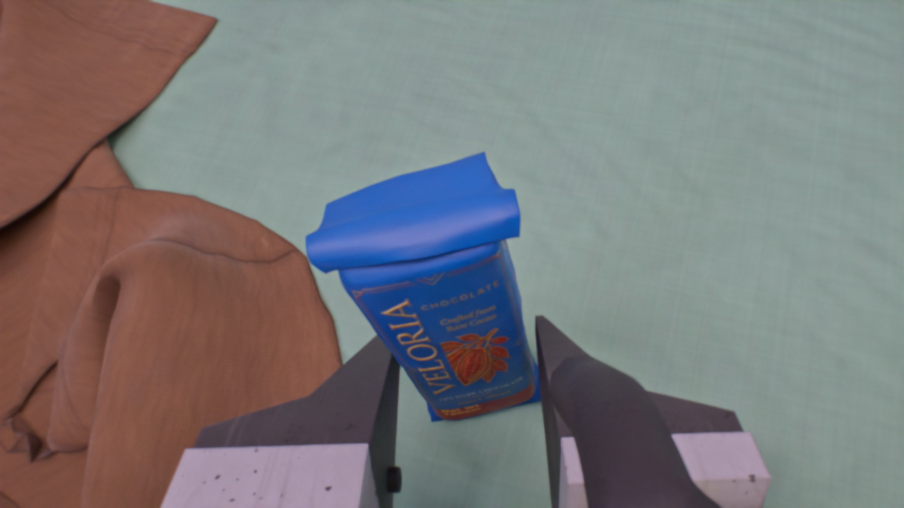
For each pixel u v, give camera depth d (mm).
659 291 234
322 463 138
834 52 268
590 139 265
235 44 315
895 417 206
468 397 198
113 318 226
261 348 235
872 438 205
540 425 219
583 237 247
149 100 303
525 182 261
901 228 232
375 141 279
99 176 276
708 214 244
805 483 202
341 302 249
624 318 232
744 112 261
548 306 237
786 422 210
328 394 162
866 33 270
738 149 255
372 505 144
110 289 229
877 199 238
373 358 179
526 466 214
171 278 224
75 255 265
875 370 213
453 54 294
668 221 245
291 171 278
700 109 265
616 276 239
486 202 126
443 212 126
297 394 232
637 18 289
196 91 305
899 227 233
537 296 239
